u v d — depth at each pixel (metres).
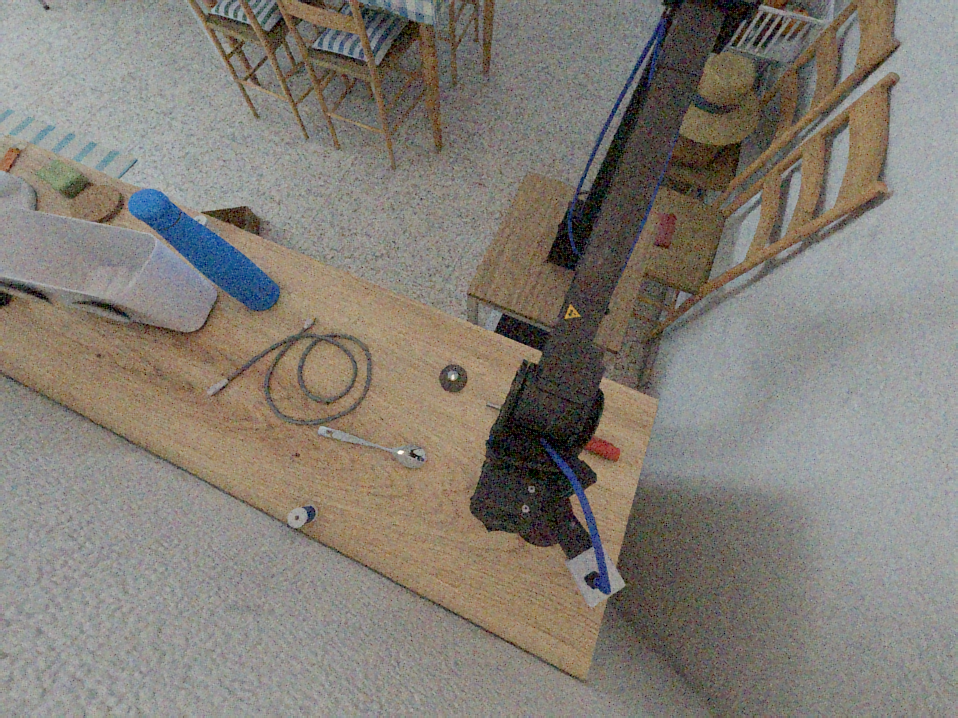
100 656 0.220
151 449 0.571
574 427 0.272
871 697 0.415
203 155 1.886
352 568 0.498
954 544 0.400
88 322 0.645
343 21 1.265
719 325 1.073
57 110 1.991
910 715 0.380
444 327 0.645
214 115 1.983
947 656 0.372
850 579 0.483
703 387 1.021
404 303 0.660
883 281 0.614
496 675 0.400
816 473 0.590
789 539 0.589
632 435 0.582
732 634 0.619
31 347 0.629
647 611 0.860
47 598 0.242
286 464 0.565
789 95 1.143
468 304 0.836
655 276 1.139
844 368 0.619
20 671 0.193
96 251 0.625
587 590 0.282
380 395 0.602
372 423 0.587
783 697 0.503
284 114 1.988
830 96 0.933
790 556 0.576
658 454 1.112
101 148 1.893
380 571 0.516
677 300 1.470
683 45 0.263
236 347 0.630
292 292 0.667
